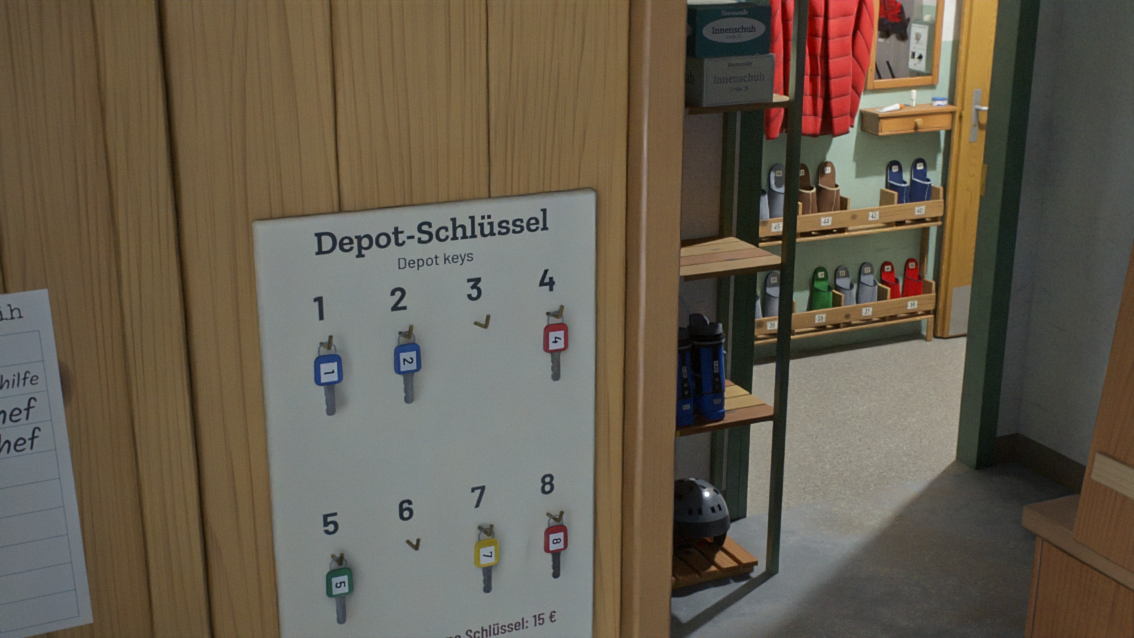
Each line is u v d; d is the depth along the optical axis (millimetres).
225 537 1233
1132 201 4349
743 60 3684
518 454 1314
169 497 1177
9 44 1052
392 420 1252
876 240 6127
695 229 4180
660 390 1347
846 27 5533
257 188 1159
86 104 1086
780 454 4074
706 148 4118
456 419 1277
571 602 1386
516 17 1209
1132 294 2156
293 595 1260
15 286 1103
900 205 5977
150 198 1102
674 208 1298
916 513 4582
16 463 1141
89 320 1133
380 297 1214
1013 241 4693
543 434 1319
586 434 1339
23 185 1084
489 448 1300
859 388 5691
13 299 1104
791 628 3888
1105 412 2210
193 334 1171
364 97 1174
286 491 1229
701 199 4159
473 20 1194
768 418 4052
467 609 1339
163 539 1185
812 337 6132
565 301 1289
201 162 1134
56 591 1184
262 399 1212
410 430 1262
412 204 1218
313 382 1211
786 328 3958
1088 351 4596
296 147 1163
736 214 4224
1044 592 2392
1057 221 4651
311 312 1193
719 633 3863
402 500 1278
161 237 1114
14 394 1125
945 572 4197
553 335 1271
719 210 4195
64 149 1089
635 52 1257
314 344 1202
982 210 4711
